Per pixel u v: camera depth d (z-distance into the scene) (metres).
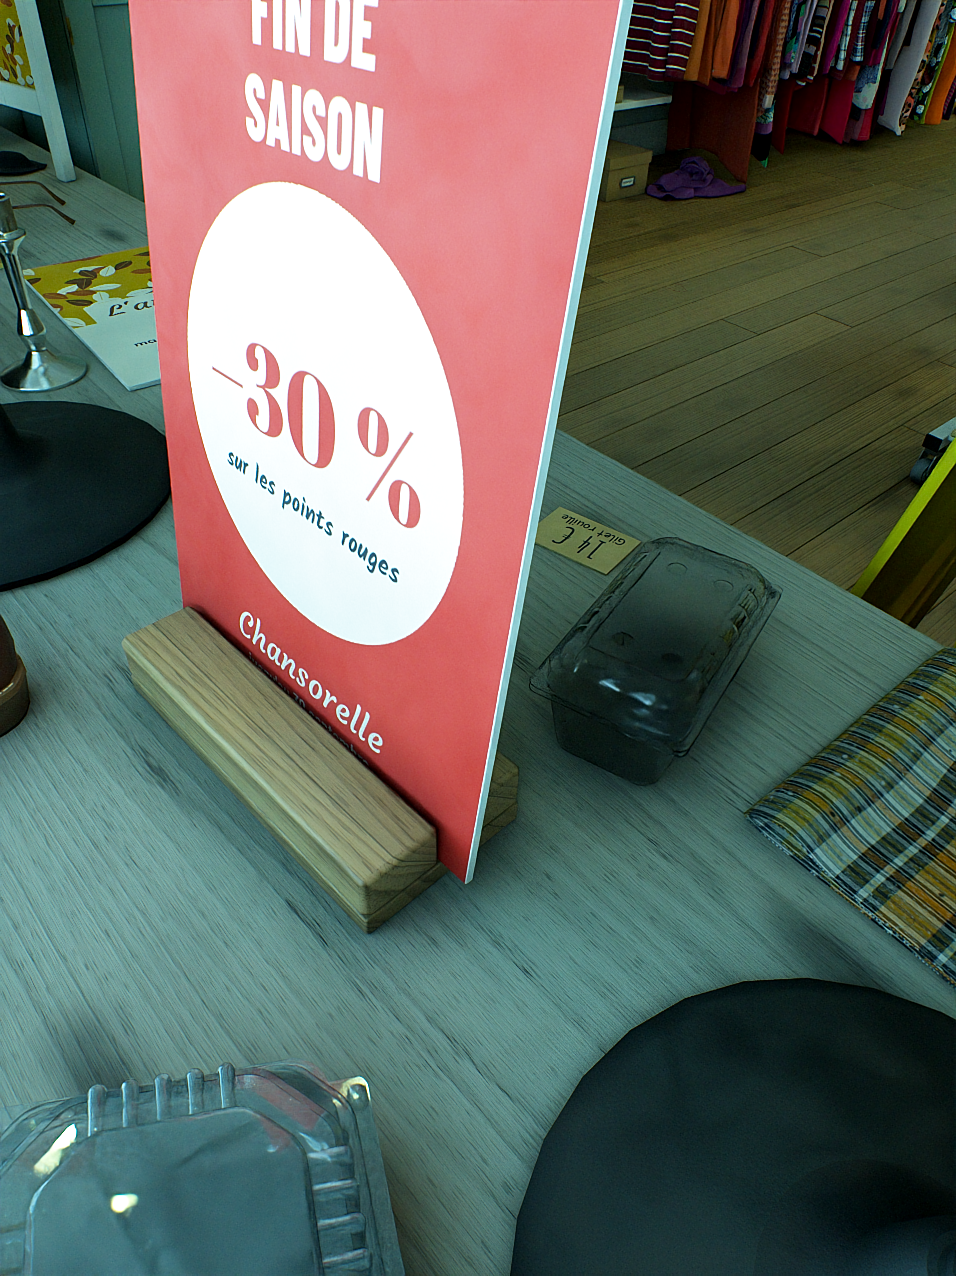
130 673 0.629
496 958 0.478
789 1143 0.387
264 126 0.378
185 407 0.524
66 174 1.504
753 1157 0.383
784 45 2.830
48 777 0.558
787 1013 0.442
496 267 0.316
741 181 3.036
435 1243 0.378
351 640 0.484
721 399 1.857
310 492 0.459
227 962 0.471
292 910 0.495
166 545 0.743
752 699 0.632
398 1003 0.458
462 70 0.294
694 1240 0.359
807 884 0.519
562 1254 0.362
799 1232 0.353
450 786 0.466
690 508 0.813
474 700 0.422
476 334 0.335
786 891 0.515
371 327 0.377
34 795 0.547
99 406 0.885
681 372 1.948
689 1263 0.353
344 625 0.483
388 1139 0.408
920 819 0.551
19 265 0.887
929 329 2.197
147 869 0.511
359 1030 0.446
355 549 0.448
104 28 1.635
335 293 0.386
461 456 0.366
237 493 0.516
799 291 2.350
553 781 0.571
